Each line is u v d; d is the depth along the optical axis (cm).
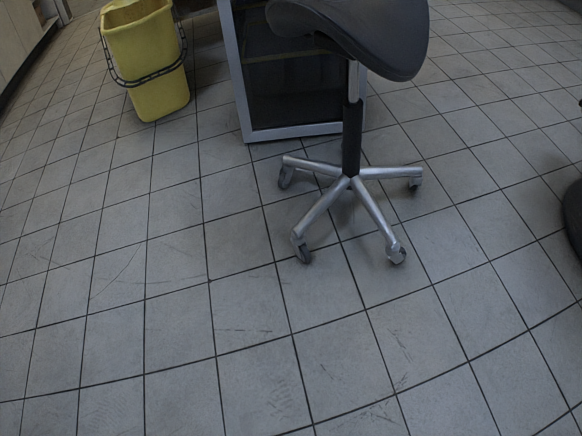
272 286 93.4
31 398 79.1
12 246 116.0
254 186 117.5
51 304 97.6
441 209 101.7
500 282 84.1
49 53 253.5
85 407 77.2
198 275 98.4
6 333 92.4
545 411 62.7
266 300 91.1
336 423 70.3
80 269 104.9
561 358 68.8
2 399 79.0
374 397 72.5
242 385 78.0
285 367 79.6
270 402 74.9
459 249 92.3
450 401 69.0
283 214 108.4
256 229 106.1
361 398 72.8
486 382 69.8
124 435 72.6
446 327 79.6
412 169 98.6
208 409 75.3
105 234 113.0
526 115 125.4
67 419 75.4
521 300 79.9
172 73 142.1
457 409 67.7
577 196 93.4
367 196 92.0
